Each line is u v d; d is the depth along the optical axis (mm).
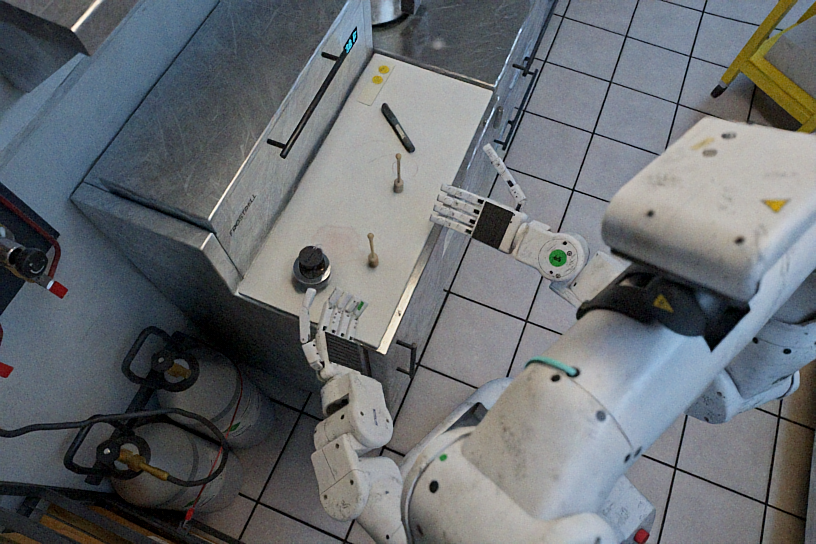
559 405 364
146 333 1165
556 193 2171
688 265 304
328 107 1140
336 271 1050
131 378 1167
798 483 1765
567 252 893
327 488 741
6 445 1003
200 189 874
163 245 928
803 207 282
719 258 288
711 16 2558
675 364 375
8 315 900
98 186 914
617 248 346
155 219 891
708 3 2589
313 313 1016
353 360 886
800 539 1703
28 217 836
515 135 2276
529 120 2306
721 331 508
